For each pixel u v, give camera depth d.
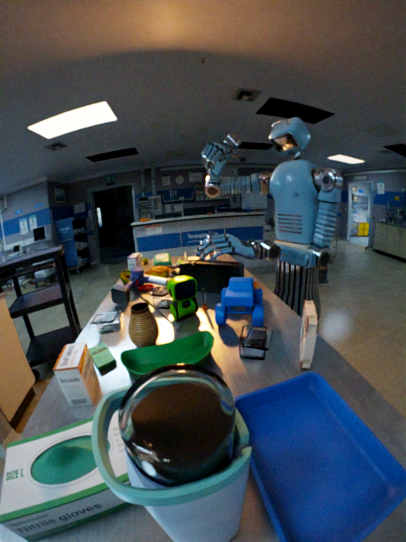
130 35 1.005
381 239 4.959
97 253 6.174
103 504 0.175
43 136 2.197
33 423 0.299
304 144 0.791
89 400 0.371
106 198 8.869
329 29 0.871
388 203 4.896
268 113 2.735
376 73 1.179
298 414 0.335
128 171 5.695
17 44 0.622
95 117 2.235
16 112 1.348
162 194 6.070
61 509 0.139
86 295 3.629
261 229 3.849
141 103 2.197
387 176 4.699
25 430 0.277
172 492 0.079
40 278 4.284
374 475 0.184
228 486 0.097
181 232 3.624
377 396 0.320
